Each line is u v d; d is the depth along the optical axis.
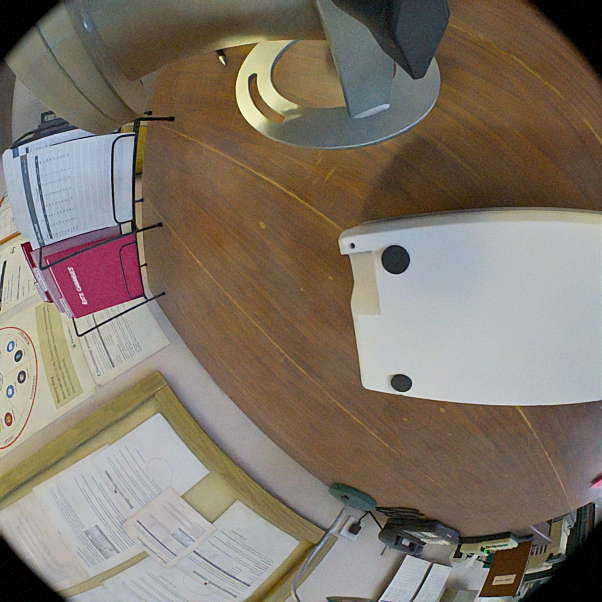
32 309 0.438
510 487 0.141
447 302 0.085
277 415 0.473
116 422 0.434
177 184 0.350
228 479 0.462
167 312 0.705
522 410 0.129
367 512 0.479
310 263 0.242
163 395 0.552
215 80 0.197
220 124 0.230
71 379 0.427
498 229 0.059
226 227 0.307
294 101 0.164
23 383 0.280
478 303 0.075
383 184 0.160
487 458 0.170
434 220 0.078
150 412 0.513
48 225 0.224
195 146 0.278
